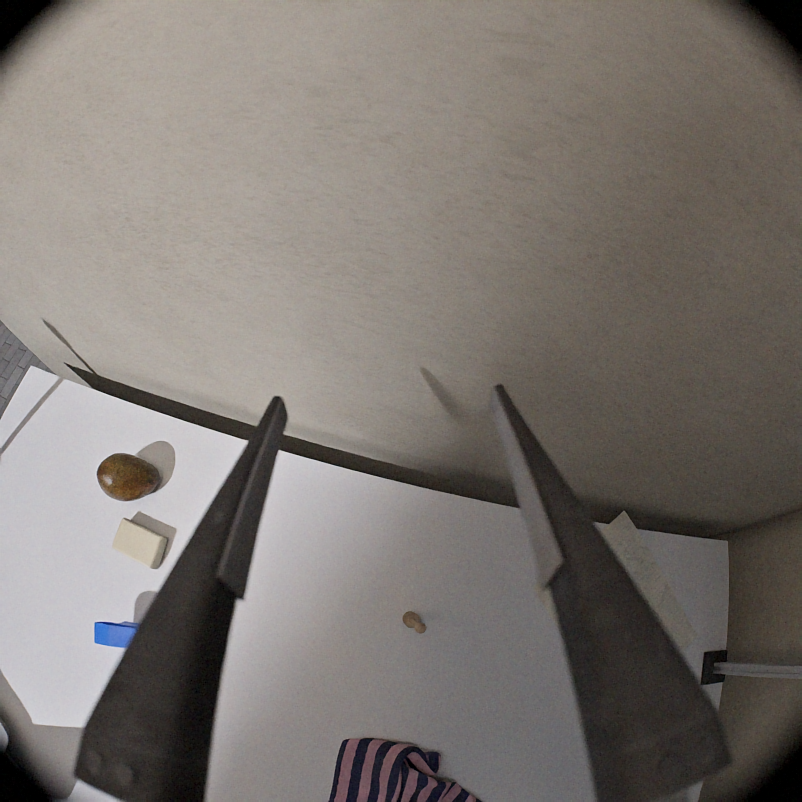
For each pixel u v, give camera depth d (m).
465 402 0.372
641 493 0.474
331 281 0.266
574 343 0.259
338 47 0.121
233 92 0.145
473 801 0.303
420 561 0.476
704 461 0.352
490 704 0.385
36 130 0.154
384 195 0.193
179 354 0.436
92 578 0.397
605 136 0.130
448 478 0.591
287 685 0.377
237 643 0.395
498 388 0.132
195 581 0.071
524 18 0.095
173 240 0.255
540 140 0.143
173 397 0.594
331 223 0.219
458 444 0.465
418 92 0.137
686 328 0.210
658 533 0.516
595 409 0.325
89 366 0.590
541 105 0.128
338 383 0.401
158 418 0.532
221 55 0.125
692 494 0.439
